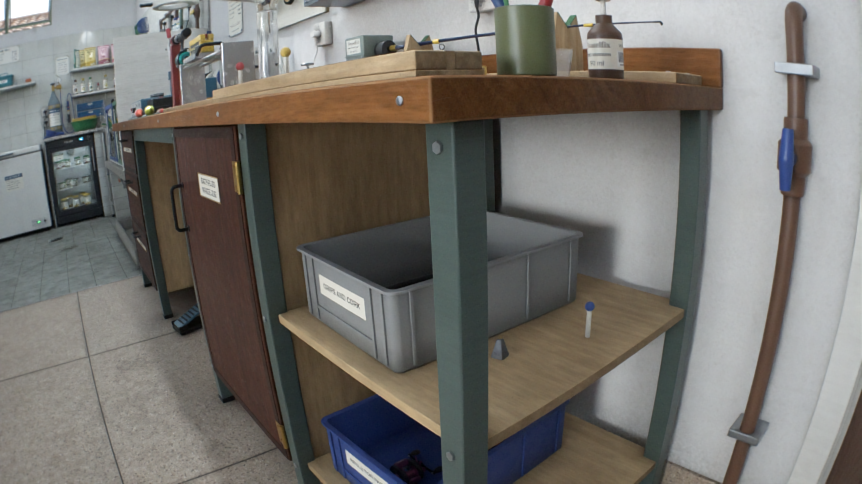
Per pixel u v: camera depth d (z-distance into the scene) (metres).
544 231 1.001
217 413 1.498
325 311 0.899
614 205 1.052
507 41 0.514
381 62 0.472
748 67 0.754
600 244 1.102
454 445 0.574
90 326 2.118
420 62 0.439
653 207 0.980
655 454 0.999
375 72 0.483
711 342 0.930
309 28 1.856
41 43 4.205
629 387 1.111
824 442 0.734
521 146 1.214
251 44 0.960
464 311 0.518
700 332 0.947
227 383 1.395
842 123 0.642
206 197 1.128
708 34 0.795
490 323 0.838
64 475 1.127
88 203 4.583
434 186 0.501
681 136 0.828
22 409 1.410
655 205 0.975
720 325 0.908
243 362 1.189
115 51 2.463
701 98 0.741
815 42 0.641
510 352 0.798
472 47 1.255
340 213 1.028
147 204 2.057
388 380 0.737
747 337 0.864
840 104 0.637
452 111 0.433
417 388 0.714
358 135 1.017
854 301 0.670
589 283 1.052
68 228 4.252
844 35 0.595
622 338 0.812
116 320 2.188
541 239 1.012
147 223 2.073
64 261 3.174
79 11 4.400
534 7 0.494
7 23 3.932
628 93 0.598
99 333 2.046
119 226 3.563
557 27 0.883
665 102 0.663
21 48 4.064
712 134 0.844
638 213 1.011
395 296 0.716
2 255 3.455
